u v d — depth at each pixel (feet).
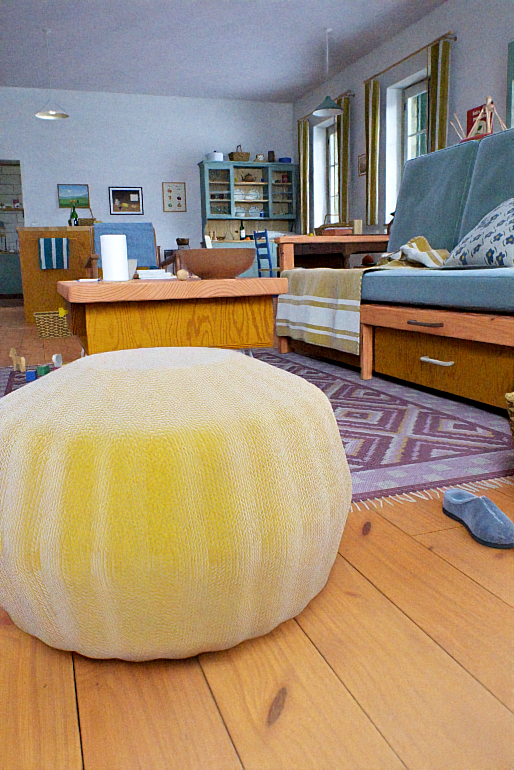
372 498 4.078
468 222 9.181
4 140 28.574
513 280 5.530
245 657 2.448
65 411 2.207
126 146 30.350
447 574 3.060
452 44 20.243
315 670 2.357
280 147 32.855
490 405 6.663
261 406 2.291
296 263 25.278
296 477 2.258
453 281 6.325
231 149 32.034
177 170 31.318
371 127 24.440
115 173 30.379
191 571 2.031
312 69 27.096
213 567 2.070
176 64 25.943
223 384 2.346
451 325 6.308
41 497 2.090
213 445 2.084
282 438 2.235
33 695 2.254
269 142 32.622
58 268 19.532
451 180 9.729
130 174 30.614
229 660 2.432
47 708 2.184
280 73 27.544
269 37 23.174
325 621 2.685
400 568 3.136
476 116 19.465
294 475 2.255
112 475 2.014
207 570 2.069
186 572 2.025
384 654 2.443
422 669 2.344
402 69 23.028
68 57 24.680
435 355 6.877
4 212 41.210
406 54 22.706
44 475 2.093
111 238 5.449
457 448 5.086
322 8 20.664
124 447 2.036
